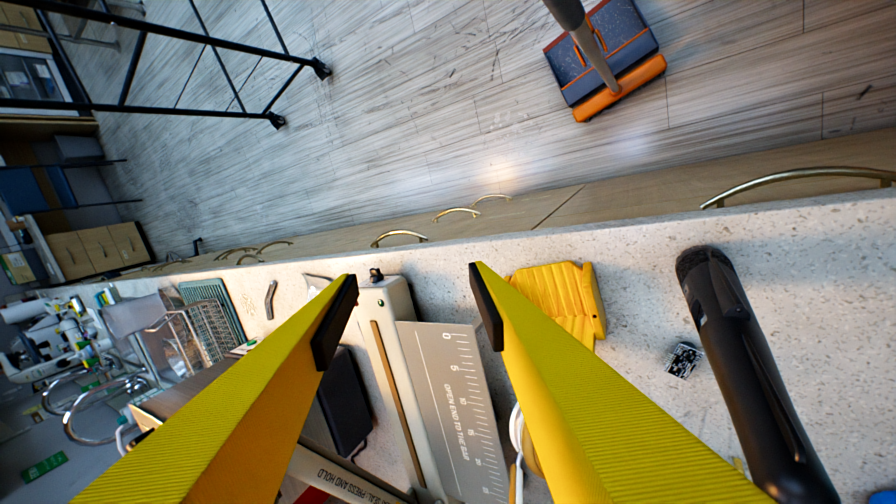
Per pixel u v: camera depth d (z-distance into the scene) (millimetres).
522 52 1135
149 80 2503
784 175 350
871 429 270
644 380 354
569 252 353
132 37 2436
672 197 525
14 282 3045
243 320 827
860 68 777
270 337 53
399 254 482
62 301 2156
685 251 290
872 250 239
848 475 288
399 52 1372
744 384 145
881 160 444
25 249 3079
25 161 3250
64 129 3211
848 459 284
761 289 279
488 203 1181
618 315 347
